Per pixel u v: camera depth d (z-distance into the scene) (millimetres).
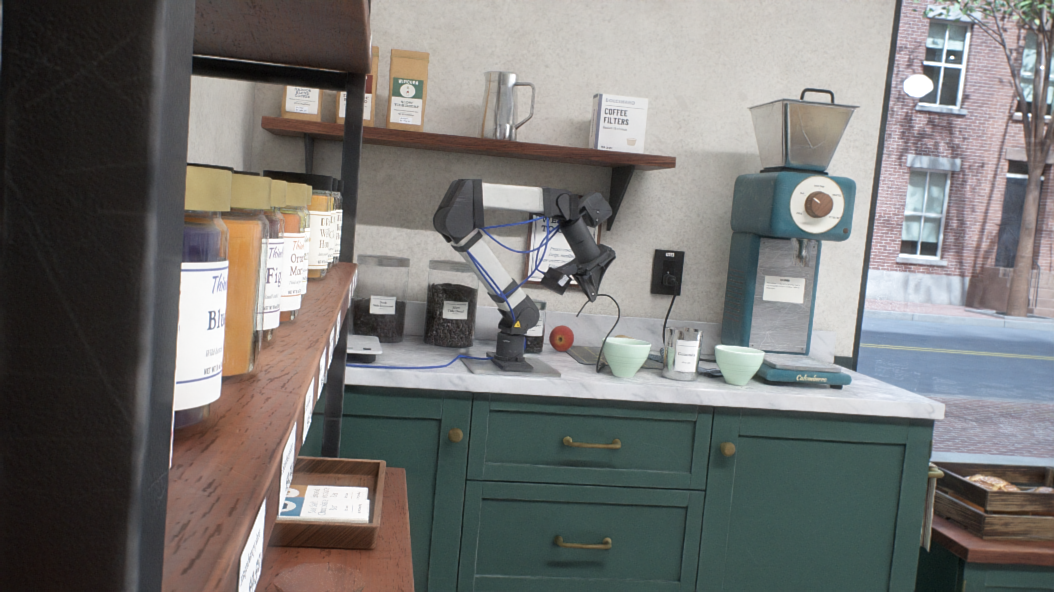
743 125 2610
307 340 596
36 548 161
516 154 2348
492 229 2538
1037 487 2783
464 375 1996
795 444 2148
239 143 2221
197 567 230
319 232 991
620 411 2074
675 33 2558
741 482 2138
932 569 2513
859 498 2183
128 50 155
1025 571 2414
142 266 159
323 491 1197
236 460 322
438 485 2031
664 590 2130
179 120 171
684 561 2129
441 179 2506
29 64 153
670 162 2342
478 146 2270
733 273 2467
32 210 155
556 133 2538
